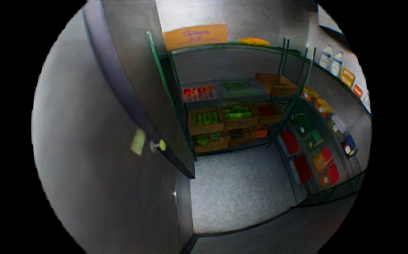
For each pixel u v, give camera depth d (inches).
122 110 12.73
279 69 33.75
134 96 12.39
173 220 20.22
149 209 13.39
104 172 7.53
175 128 32.13
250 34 24.55
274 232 16.31
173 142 28.11
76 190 2.94
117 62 7.99
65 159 2.82
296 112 34.29
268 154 55.38
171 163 30.90
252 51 30.15
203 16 20.01
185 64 34.31
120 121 12.15
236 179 49.54
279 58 30.58
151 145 20.53
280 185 40.91
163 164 25.04
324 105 17.88
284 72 35.79
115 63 7.98
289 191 36.62
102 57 6.59
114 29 5.29
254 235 20.33
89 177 5.17
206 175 53.59
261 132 52.38
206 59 33.40
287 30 18.70
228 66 35.92
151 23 14.38
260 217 32.52
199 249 17.31
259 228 25.03
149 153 19.41
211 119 45.01
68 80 2.96
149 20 13.06
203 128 40.34
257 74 32.49
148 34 12.63
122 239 4.58
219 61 34.22
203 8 17.45
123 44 8.07
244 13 17.90
